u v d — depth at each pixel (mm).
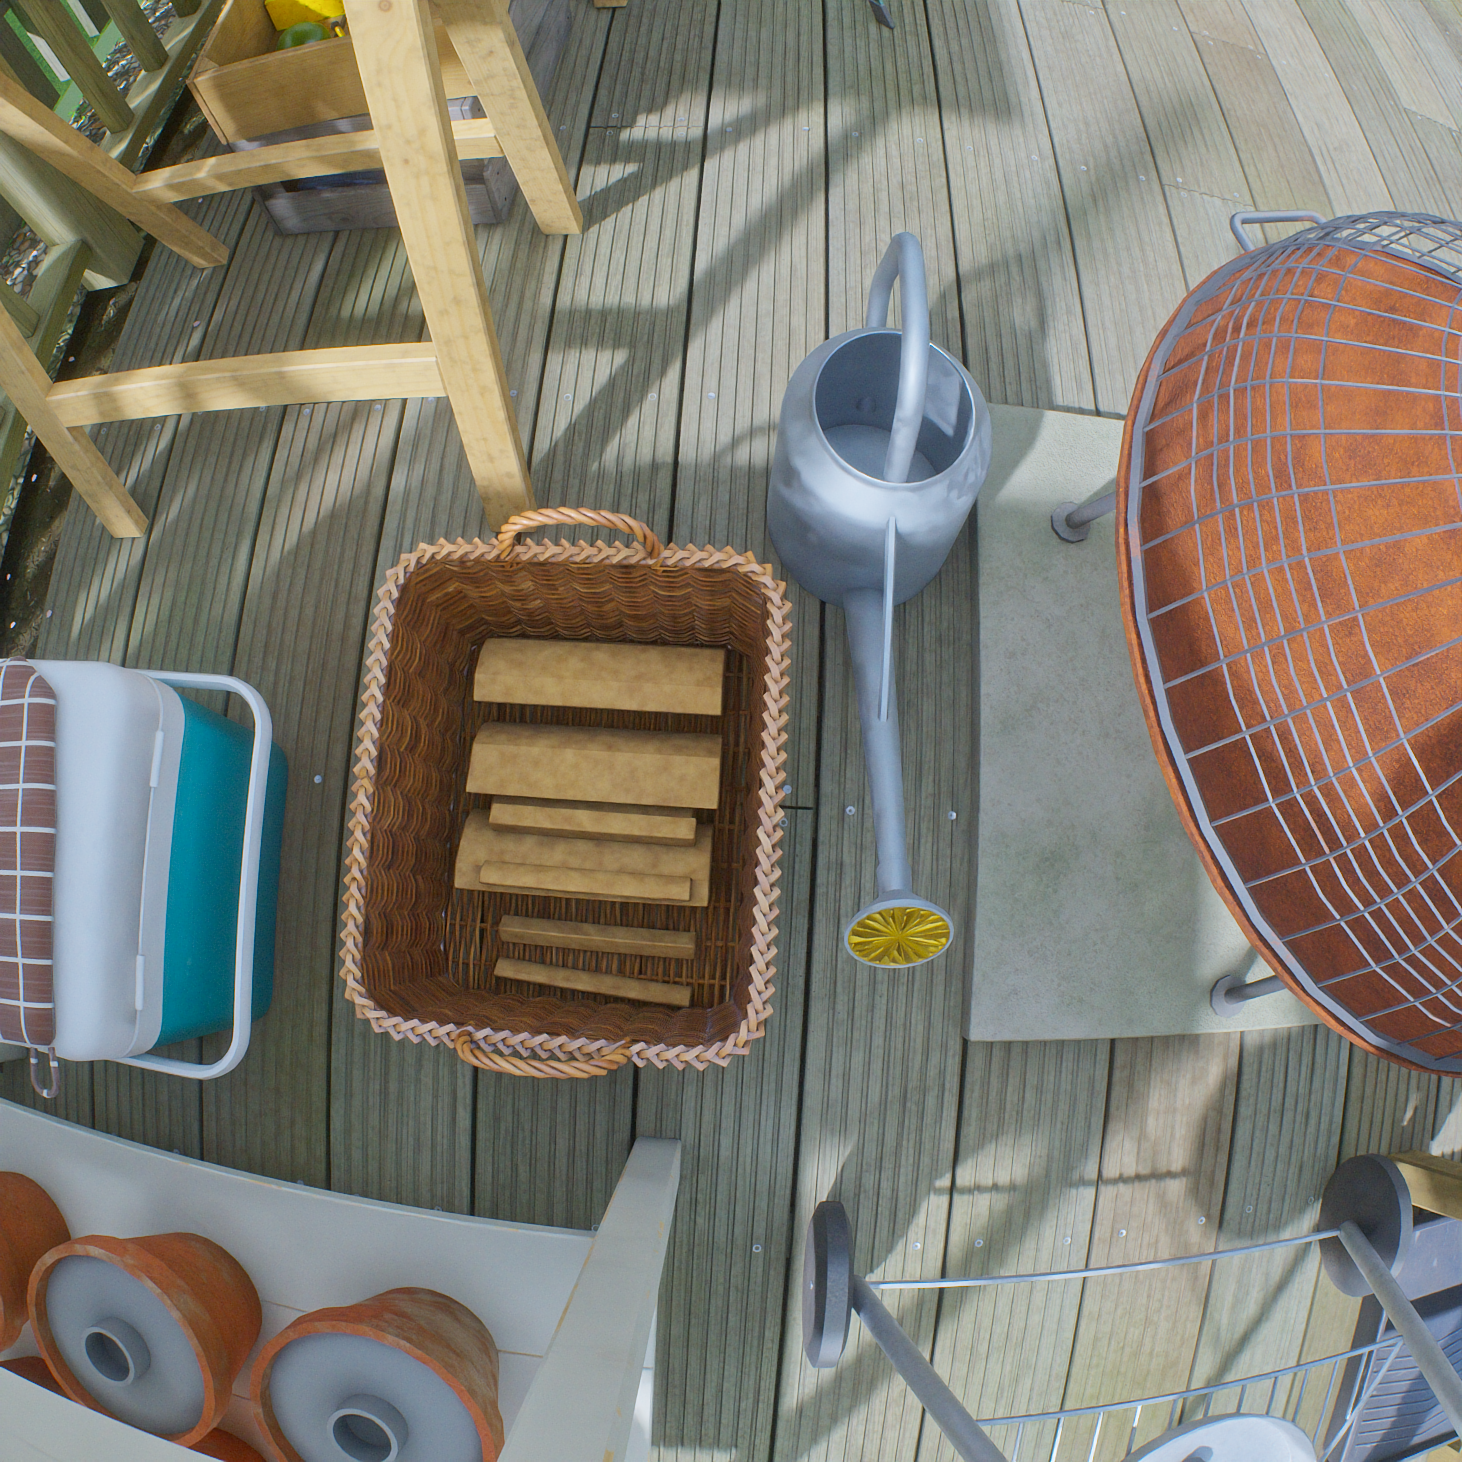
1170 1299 757
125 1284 489
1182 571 622
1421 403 627
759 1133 802
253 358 699
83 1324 481
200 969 683
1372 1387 492
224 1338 512
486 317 659
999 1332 758
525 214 987
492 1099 808
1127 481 513
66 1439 198
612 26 1052
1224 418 621
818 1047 816
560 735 818
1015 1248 775
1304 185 1006
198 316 973
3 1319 466
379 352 695
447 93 773
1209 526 646
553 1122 807
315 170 778
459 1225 621
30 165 726
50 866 537
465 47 595
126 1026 567
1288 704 655
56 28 693
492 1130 803
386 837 692
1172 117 1023
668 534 918
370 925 659
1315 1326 739
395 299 965
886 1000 823
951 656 880
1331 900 588
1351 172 1020
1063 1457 724
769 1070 812
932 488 690
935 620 887
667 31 1047
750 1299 770
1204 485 631
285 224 963
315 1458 467
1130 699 835
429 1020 640
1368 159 1027
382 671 682
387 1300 555
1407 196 1015
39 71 950
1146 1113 797
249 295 973
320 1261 613
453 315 648
